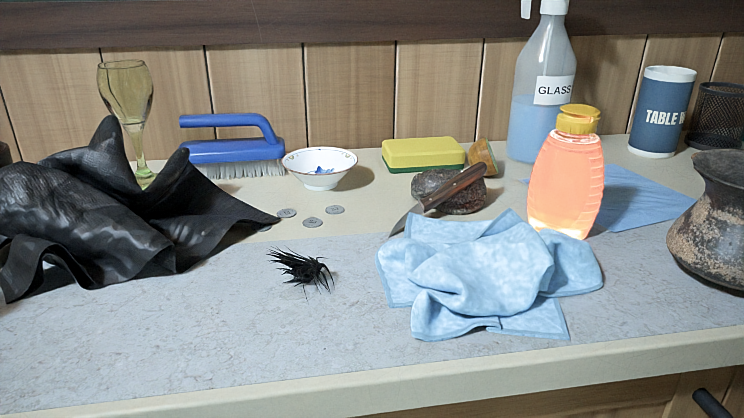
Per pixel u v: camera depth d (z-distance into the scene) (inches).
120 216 20.19
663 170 30.87
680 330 17.80
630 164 31.72
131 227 19.82
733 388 20.60
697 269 19.27
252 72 31.28
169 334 17.55
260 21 29.82
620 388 19.46
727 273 18.52
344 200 27.06
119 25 28.70
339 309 18.79
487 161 28.66
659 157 32.49
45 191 20.16
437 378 16.12
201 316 18.41
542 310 18.60
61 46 28.66
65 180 20.78
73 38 28.59
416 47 32.26
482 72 33.74
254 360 16.45
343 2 30.14
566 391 19.02
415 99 33.69
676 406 20.48
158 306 18.92
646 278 20.61
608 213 25.51
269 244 22.92
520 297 18.39
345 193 27.84
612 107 36.36
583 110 21.49
